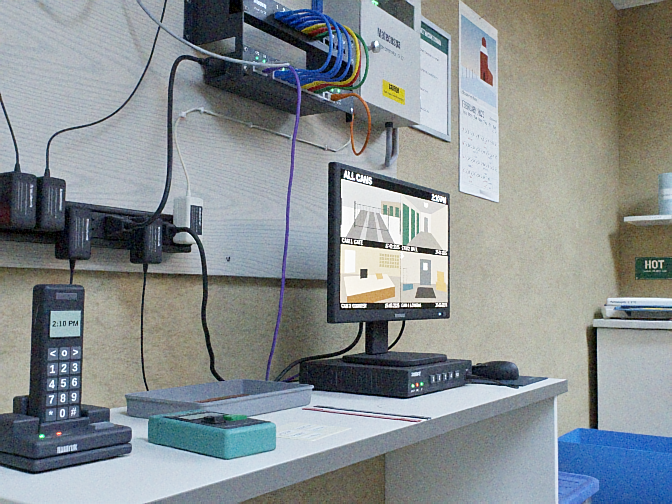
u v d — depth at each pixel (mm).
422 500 1699
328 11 1555
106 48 1086
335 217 1212
